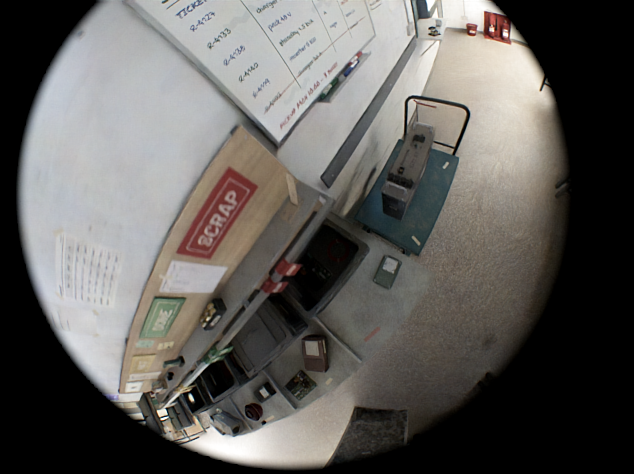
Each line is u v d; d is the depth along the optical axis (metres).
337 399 0.818
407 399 0.564
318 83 0.518
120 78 0.182
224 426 0.394
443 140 1.344
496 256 0.725
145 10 0.132
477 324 0.604
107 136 0.212
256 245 0.566
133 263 0.340
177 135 0.323
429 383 0.562
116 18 0.105
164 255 0.351
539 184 0.574
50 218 0.141
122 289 0.326
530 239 0.548
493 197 0.885
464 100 1.304
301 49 0.410
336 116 0.679
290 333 0.536
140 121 0.252
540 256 0.429
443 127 1.385
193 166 0.383
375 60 0.690
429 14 0.969
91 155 0.198
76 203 0.194
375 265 0.643
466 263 0.867
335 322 0.612
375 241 0.689
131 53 0.172
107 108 0.190
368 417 0.545
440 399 0.415
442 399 0.405
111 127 0.212
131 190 0.290
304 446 0.543
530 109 0.681
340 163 0.830
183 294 0.439
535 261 0.455
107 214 0.259
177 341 0.494
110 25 0.105
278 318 0.593
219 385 0.612
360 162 1.041
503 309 0.514
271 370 0.614
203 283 0.482
